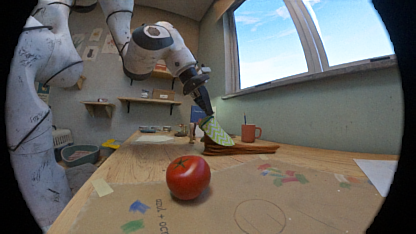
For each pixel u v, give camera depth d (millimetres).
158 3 1051
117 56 961
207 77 272
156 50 219
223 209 102
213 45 1080
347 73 185
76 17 587
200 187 111
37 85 406
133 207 88
